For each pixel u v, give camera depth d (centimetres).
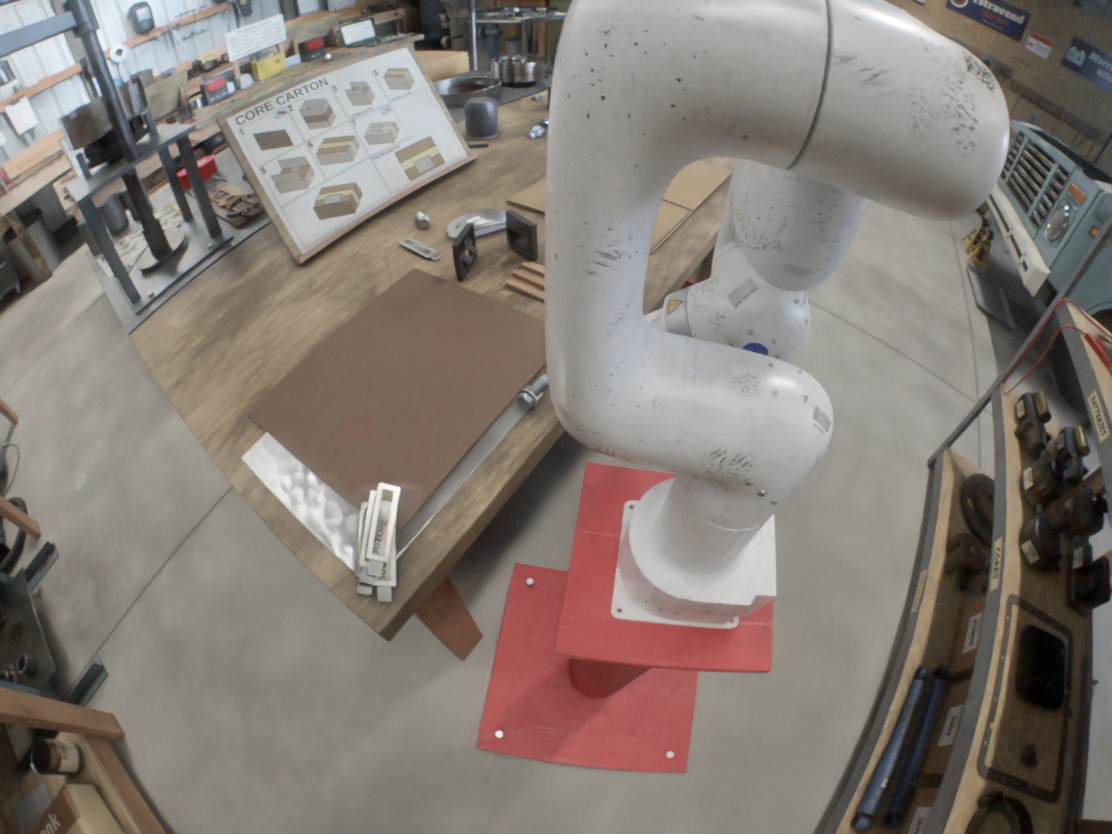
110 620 104.6
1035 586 70.5
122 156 54.9
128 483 137.5
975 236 259.1
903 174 11.5
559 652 42.6
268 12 340.9
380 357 58.2
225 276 71.2
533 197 81.8
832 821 76.1
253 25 178.1
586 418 26.0
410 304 64.1
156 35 246.3
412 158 83.1
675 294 39.0
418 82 80.7
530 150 97.4
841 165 12.6
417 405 53.8
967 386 178.0
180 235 78.6
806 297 33.9
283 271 70.8
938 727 83.3
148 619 108.3
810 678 109.1
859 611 119.8
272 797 83.7
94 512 127.9
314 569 42.2
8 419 144.5
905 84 9.2
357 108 72.8
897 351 188.5
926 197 12.0
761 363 26.1
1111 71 150.1
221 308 65.7
